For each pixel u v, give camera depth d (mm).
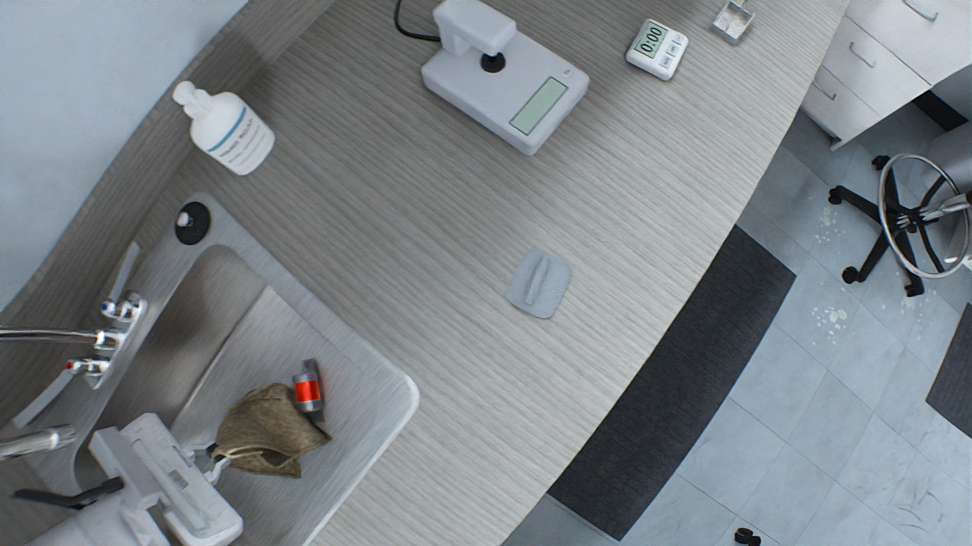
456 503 459
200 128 421
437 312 498
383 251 510
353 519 455
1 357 409
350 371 670
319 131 538
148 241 513
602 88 547
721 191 523
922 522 1246
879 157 1455
